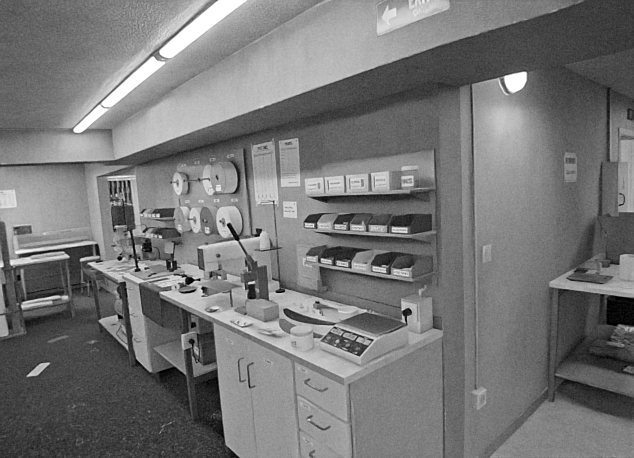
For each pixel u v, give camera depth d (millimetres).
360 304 2249
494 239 2154
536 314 2595
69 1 1428
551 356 2742
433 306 1908
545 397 2800
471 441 2129
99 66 2194
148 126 3353
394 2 1364
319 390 1565
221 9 1539
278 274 2719
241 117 2293
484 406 2196
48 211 7169
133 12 1573
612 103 3628
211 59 2268
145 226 5066
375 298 2188
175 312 3588
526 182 2383
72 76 2311
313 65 1720
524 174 2360
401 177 1787
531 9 1035
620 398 2728
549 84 2576
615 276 2702
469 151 1943
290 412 1814
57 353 4262
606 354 2879
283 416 1865
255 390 2042
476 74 1639
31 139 3753
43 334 4911
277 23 1828
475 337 2067
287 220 2724
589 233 3277
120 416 2959
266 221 2926
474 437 2148
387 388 1632
